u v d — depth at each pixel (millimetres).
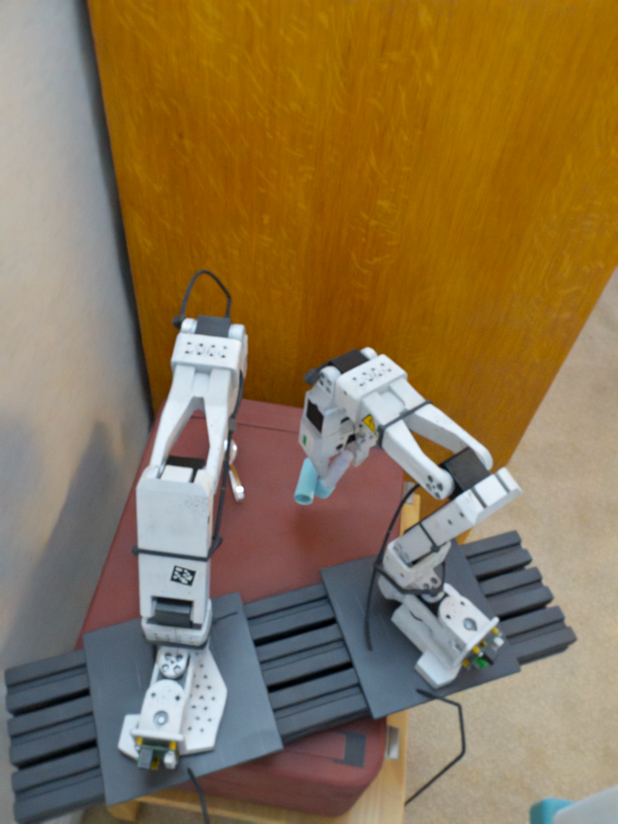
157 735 553
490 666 686
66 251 771
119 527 803
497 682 1353
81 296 836
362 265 877
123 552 784
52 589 899
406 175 769
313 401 610
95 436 971
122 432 1097
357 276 892
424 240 834
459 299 897
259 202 826
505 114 700
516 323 915
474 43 651
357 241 849
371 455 887
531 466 1671
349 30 659
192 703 632
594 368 1883
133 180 828
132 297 1036
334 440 644
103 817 1172
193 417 903
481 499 503
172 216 862
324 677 675
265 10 656
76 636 1032
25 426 739
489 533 1552
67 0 677
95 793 602
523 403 1035
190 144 779
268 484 851
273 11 656
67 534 922
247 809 805
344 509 836
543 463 1679
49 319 756
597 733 1308
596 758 1281
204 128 761
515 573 755
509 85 677
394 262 866
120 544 789
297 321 972
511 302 888
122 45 703
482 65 666
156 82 728
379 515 835
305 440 654
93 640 675
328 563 792
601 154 717
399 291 902
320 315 956
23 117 629
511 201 775
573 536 1562
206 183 816
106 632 681
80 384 880
